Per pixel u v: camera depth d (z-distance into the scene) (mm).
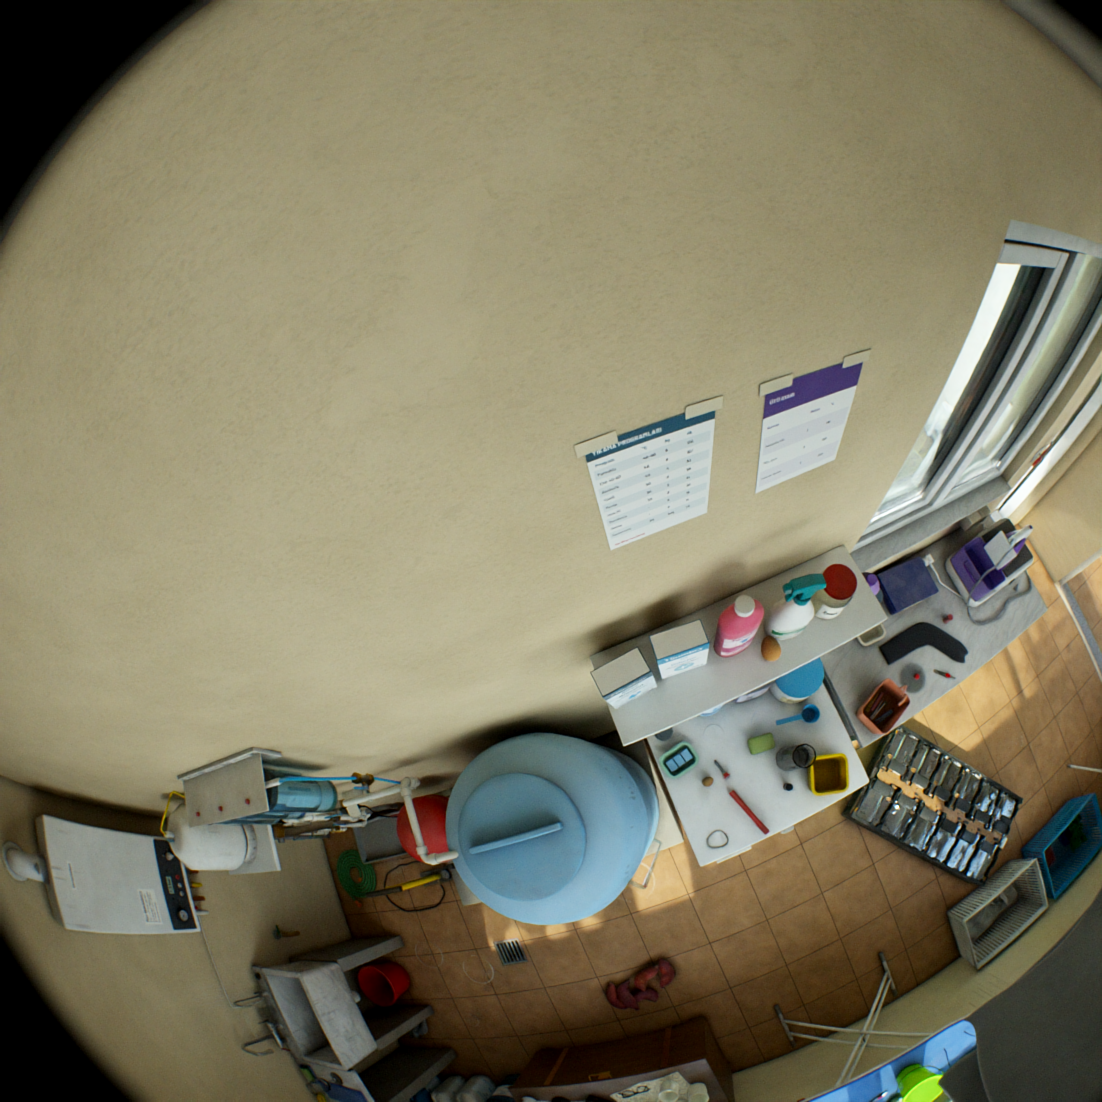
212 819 686
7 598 133
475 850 946
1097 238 274
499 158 177
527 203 211
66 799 525
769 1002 1462
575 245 250
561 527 534
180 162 69
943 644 1289
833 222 276
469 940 1778
